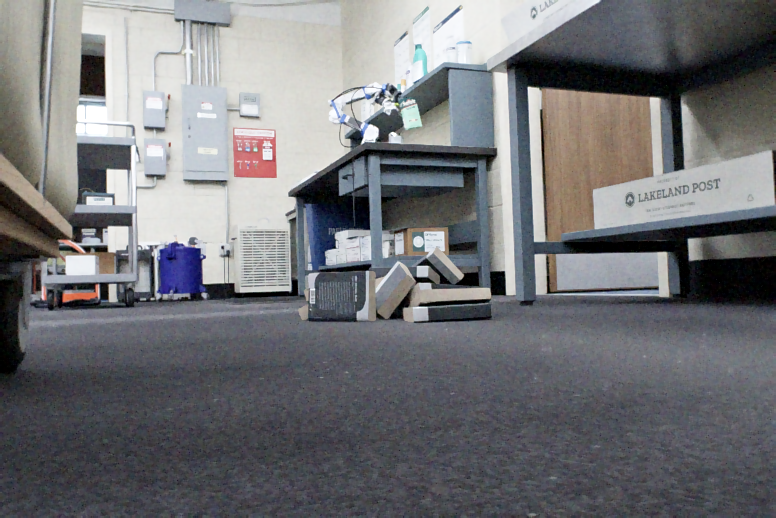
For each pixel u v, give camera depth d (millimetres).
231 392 537
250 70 6047
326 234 5246
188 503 261
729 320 1169
